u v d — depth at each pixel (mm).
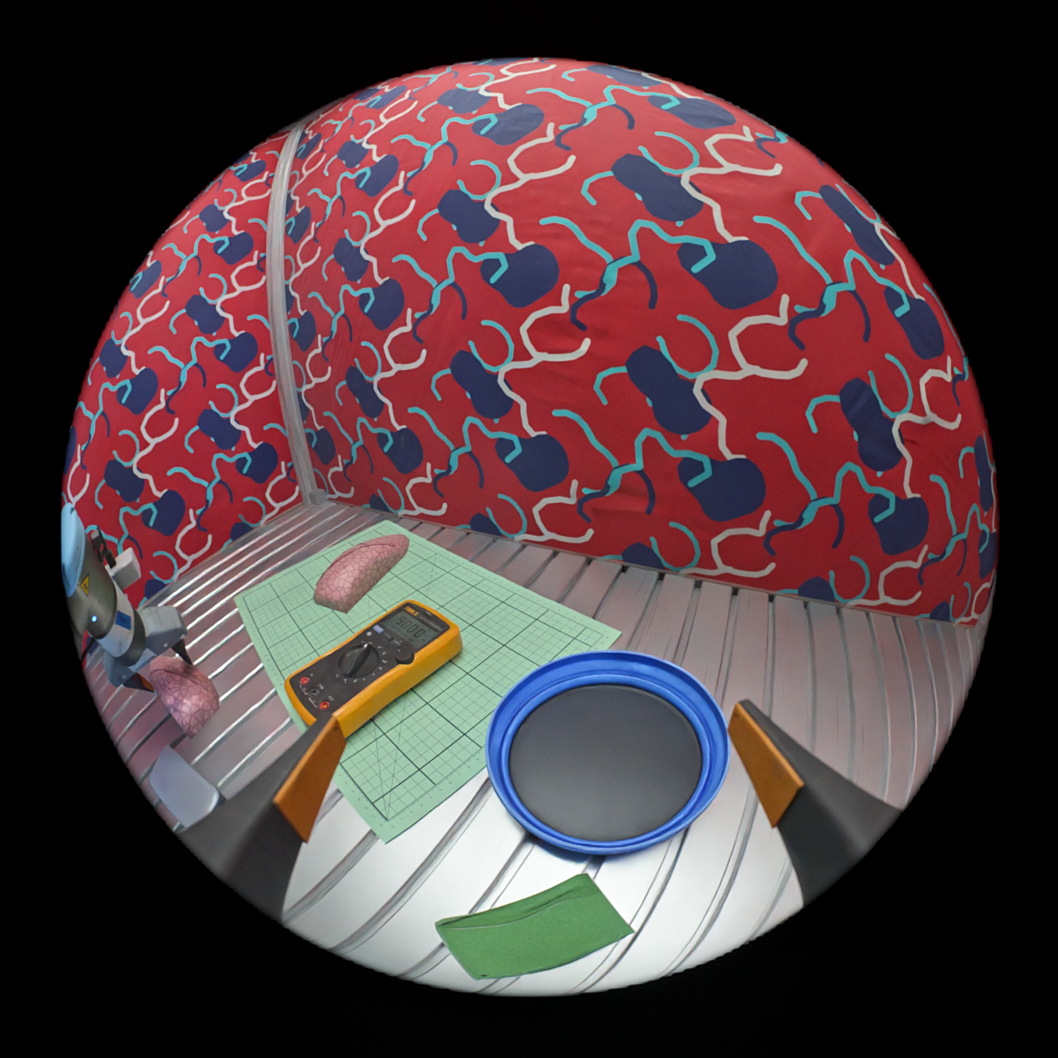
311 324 582
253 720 293
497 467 535
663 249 315
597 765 261
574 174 305
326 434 687
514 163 321
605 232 331
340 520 687
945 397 207
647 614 438
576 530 521
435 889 175
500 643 396
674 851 198
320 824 210
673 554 469
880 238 165
